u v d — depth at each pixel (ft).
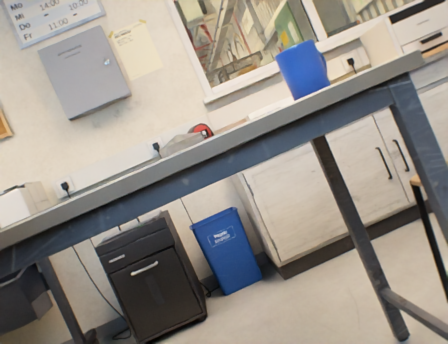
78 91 10.245
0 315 8.181
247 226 10.841
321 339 6.152
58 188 10.363
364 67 10.997
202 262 10.777
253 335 7.202
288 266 9.077
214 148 2.845
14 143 10.478
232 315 8.445
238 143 2.855
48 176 10.533
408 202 9.058
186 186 2.922
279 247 8.897
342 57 10.768
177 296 8.690
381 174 9.018
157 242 8.651
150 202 2.908
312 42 3.340
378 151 9.011
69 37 10.225
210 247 9.632
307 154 8.919
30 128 10.499
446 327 3.994
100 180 10.449
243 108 10.650
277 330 7.006
